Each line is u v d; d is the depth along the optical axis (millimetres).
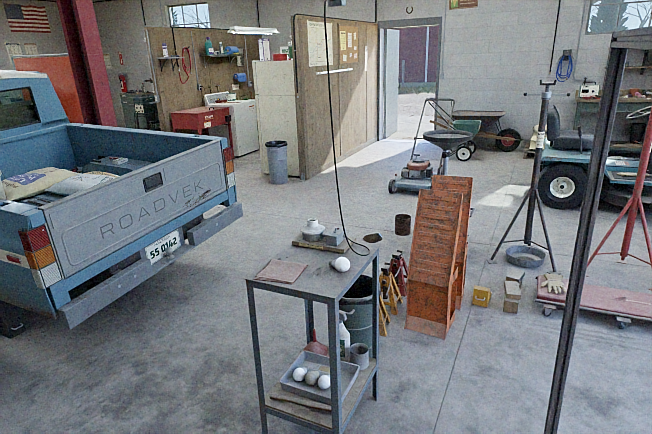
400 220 4221
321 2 8362
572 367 2459
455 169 6507
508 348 2629
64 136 4121
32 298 2392
